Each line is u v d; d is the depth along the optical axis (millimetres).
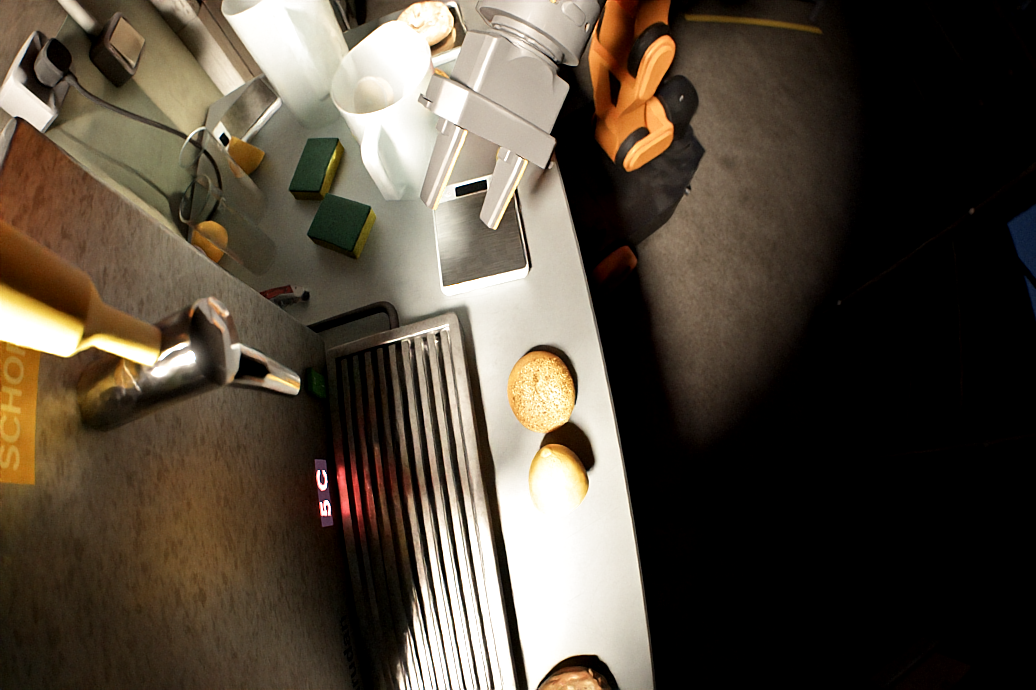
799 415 1203
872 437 1151
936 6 916
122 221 169
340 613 371
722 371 1257
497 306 460
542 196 475
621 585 402
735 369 1252
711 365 1264
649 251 1342
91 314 90
